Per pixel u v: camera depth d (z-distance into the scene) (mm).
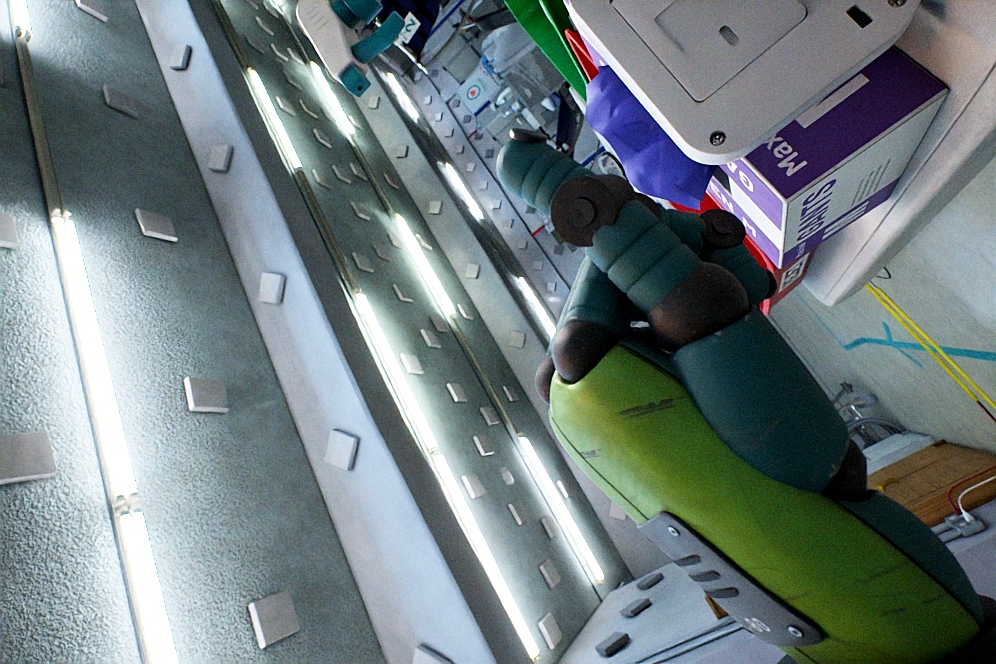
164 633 2646
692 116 209
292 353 4601
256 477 3833
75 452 2977
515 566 5776
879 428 5850
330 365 4361
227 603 3123
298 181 7411
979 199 1524
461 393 7209
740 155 208
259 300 4907
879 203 312
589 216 115
